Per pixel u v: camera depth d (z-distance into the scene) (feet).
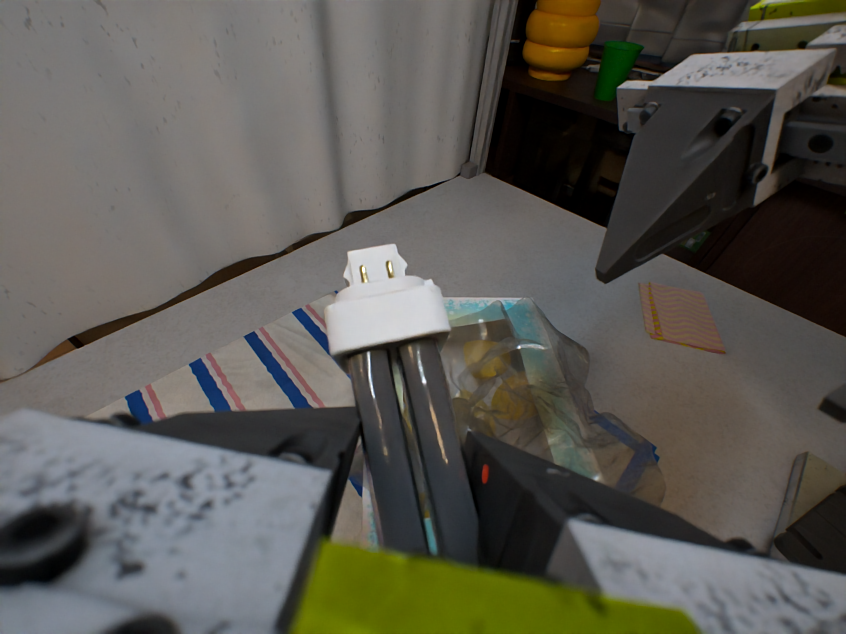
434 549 0.835
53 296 1.441
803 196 2.264
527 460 0.289
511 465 0.261
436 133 2.375
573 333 1.700
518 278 1.956
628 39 3.517
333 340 0.314
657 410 1.437
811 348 1.695
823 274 2.322
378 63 1.806
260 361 1.519
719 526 1.159
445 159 2.563
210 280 3.291
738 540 0.194
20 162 1.152
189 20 1.251
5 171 1.148
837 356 1.668
